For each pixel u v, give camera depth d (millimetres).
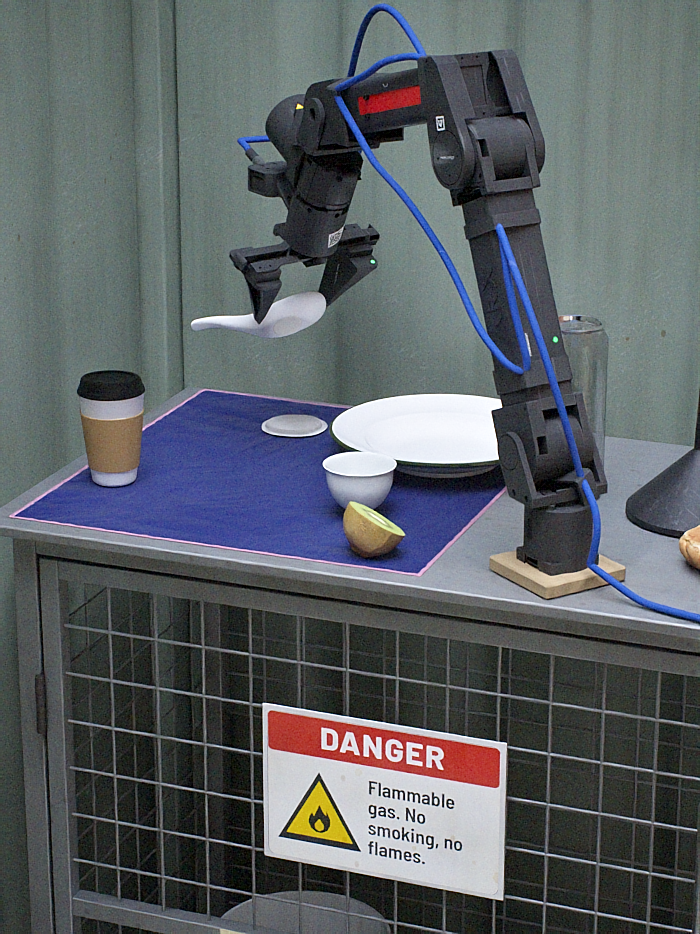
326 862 2320
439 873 2277
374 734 2257
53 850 2440
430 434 2533
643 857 2767
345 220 2457
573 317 2365
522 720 2686
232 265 2707
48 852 2444
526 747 2755
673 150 2504
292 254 2474
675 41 2469
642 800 2746
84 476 2437
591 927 2795
